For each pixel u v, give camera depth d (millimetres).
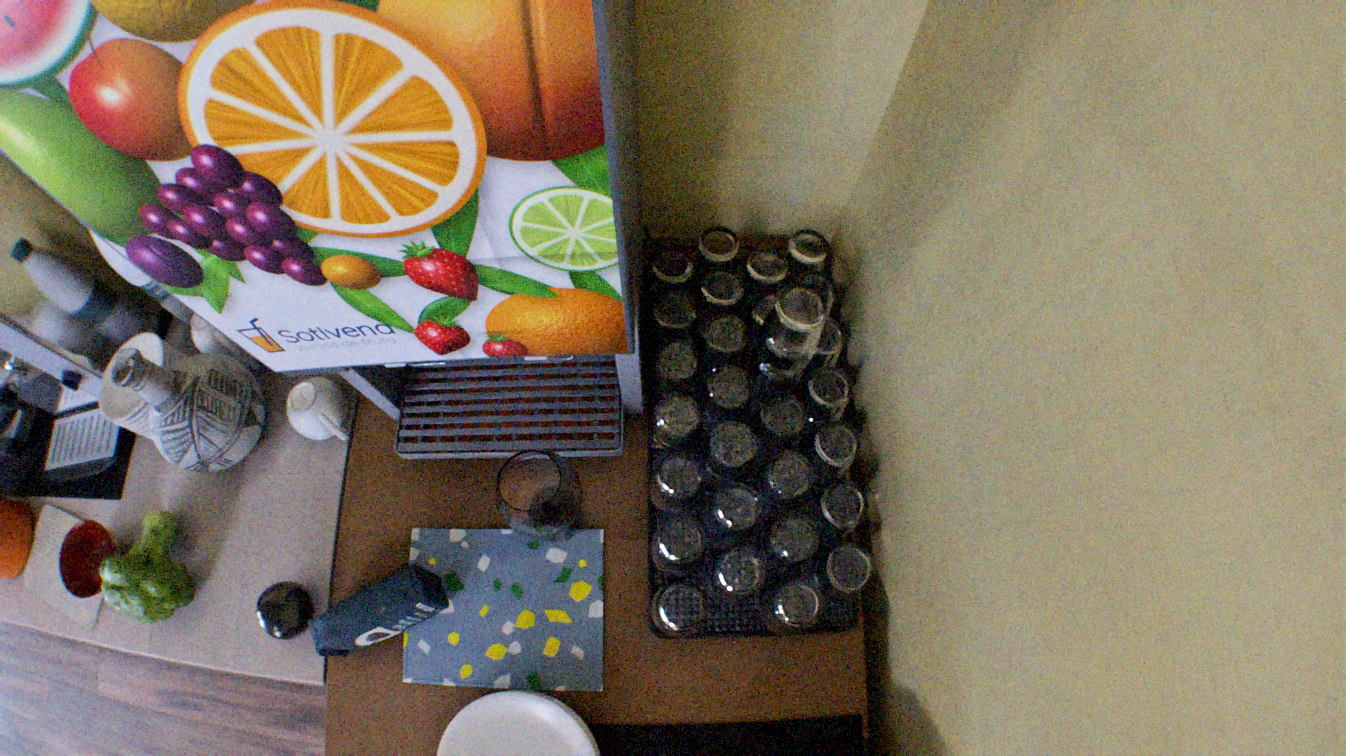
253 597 646
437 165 240
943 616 507
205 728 1244
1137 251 248
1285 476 161
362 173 238
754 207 768
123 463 703
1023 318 373
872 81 537
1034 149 327
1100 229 276
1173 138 201
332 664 623
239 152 208
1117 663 270
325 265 307
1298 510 154
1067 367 326
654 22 478
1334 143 107
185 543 667
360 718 603
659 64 531
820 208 764
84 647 1292
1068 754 303
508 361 698
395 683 618
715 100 581
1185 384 223
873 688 681
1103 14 221
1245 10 125
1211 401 206
